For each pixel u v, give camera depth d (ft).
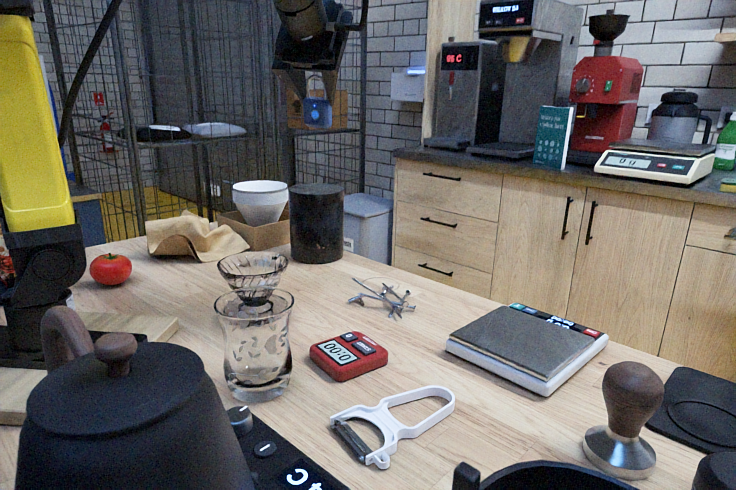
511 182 6.832
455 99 8.128
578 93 6.803
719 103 6.750
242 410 1.408
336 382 1.801
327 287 2.622
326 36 2.097
